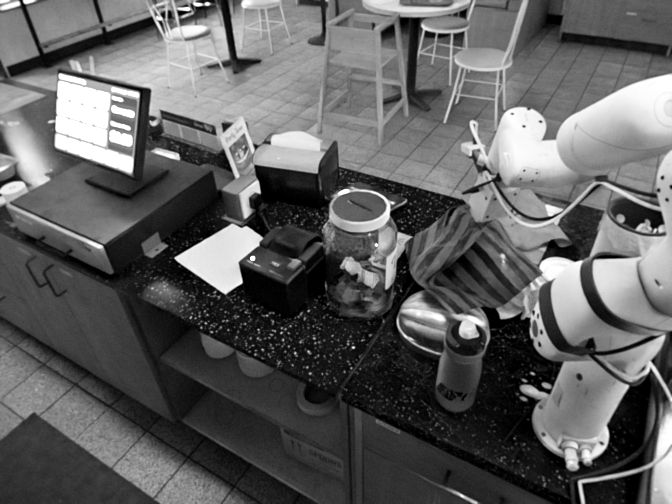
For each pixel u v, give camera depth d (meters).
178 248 1.375
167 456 1.735
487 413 0.913
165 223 1.388
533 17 4.862
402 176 3.108
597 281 0.580
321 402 1.372
